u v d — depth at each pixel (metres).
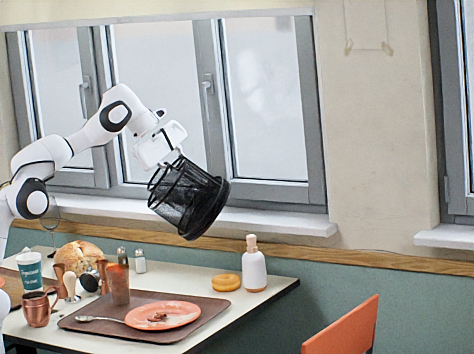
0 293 2.820
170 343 2.854
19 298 3.334
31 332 3.025
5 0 3.753
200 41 3.395
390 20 2.936
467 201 3.005
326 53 3.083
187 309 3.065
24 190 2.889
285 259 3.353
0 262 2.895
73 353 2.874
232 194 3.484
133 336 2.922
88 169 3.880
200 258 3.553
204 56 3.401
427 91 2.969
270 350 3.487
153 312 3.080
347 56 3.046
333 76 3.090
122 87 3.183
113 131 3.126
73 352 2.873
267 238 3.383
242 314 3.027
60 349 2.902
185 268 3.505
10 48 3.904
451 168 3.007
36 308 3.030
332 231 3.192
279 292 3.194
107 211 3.659
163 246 3.634
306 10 3.049
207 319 2.998
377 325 3.219
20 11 3.723
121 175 3.804
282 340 3.447
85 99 3.748
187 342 2.850
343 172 3.158
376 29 2.969
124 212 3.614
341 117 3.112
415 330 3.146
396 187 3.068
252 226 3.316
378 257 3.140
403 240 3.100
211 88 3.407
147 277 3.447
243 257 3.189
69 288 3.246
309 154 3.272
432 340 3.120
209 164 3.533
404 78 2.960
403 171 3.041
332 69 3.086
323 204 3.292
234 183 3.467
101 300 3.222
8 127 3.990
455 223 3.071
